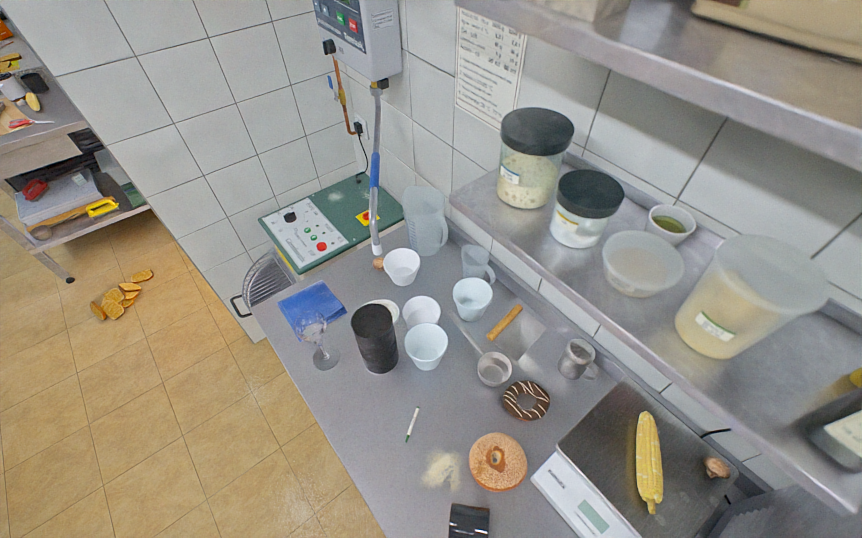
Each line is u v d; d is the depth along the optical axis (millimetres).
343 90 1454
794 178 546
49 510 1640
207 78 1235
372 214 935
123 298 2245
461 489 891
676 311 595
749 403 505
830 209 532
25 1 914
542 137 642
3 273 2457
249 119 1392
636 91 657
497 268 1240
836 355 547
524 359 1092
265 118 1425
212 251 1621
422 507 870
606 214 608
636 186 745
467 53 915
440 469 917
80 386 1983
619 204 607
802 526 583
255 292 1701
